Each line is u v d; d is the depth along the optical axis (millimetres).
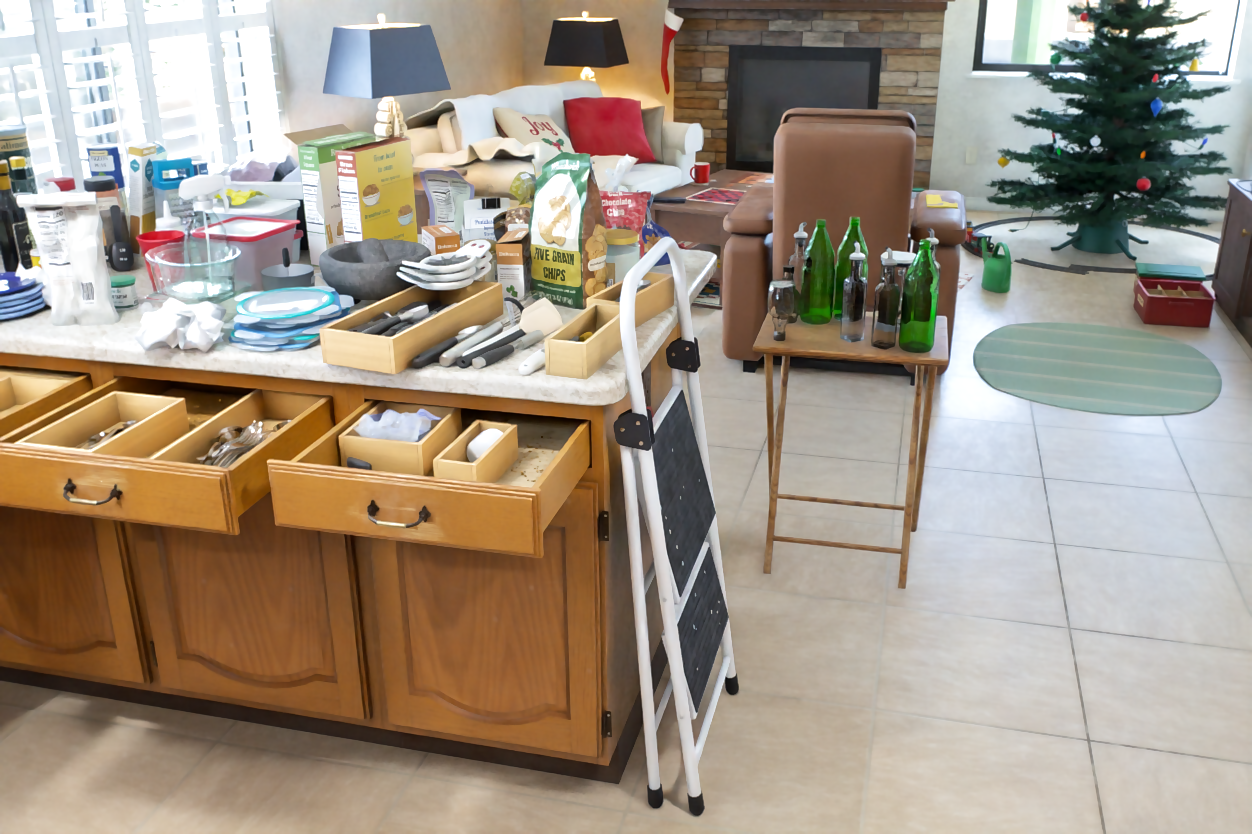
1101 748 2477
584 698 2198
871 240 4269
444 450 1913
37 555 2417
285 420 2191
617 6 7608
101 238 2242
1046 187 6665
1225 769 2413
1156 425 4140
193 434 1987
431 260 2304
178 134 4289
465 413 2236
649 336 2182
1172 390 4451
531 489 1720
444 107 5821
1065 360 4776
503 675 2230
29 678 2693
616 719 2306
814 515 3495
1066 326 5202
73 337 2188
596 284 2345
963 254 6441
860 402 4359
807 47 7005
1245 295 5054
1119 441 4008
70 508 1883
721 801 2328
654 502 2053
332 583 2247
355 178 2477
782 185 4227
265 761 2447
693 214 5446
